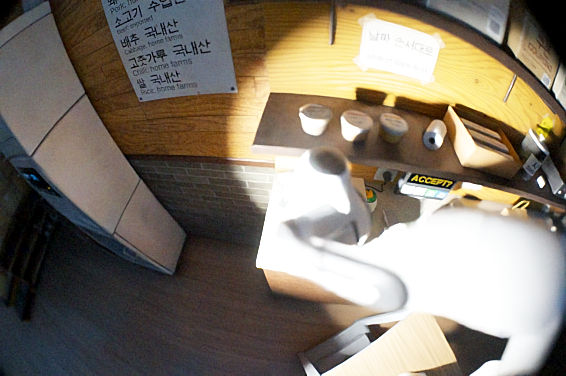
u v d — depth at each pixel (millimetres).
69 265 1548
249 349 1194
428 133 386
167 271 1376
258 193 1034
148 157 929
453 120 394
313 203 381
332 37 390
